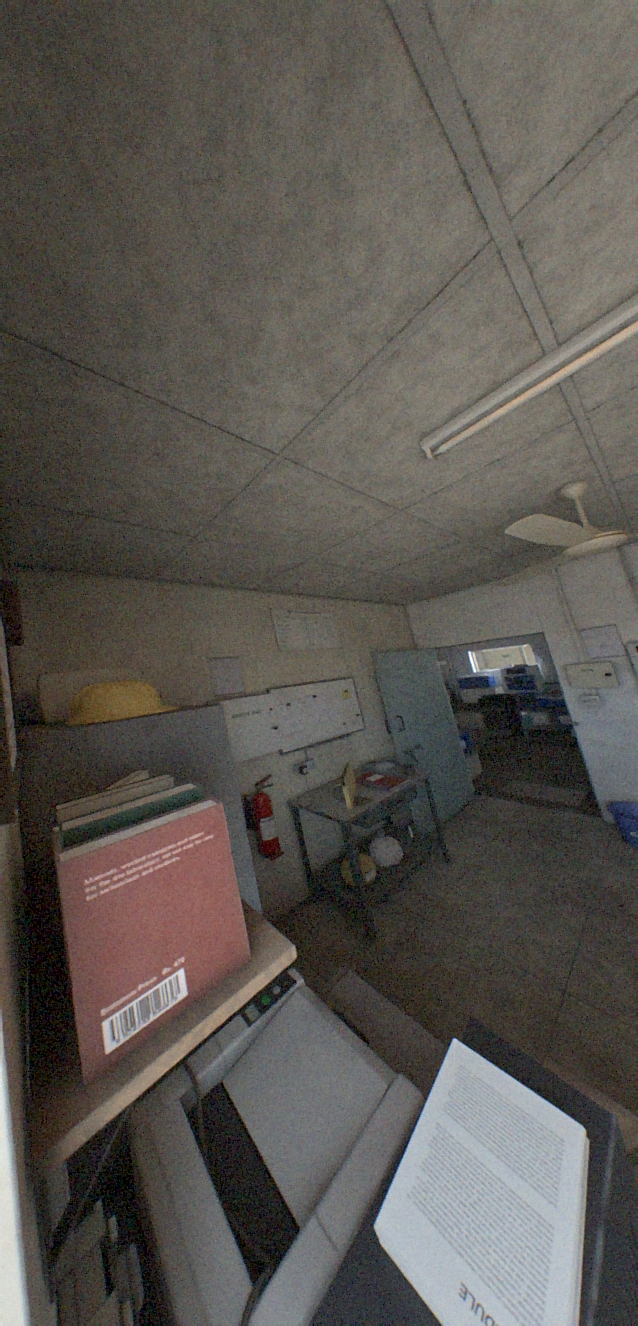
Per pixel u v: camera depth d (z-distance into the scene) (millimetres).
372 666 2920
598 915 1618
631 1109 940
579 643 2444
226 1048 636
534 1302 270
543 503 1446
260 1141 524
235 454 908
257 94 355
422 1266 292
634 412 928
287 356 648
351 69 347
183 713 858
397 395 773
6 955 251
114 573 1670
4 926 258
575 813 2616
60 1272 333
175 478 980
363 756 2567
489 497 1331
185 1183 468
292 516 1296
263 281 522
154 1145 513
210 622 1991
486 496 1320
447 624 3197
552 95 378
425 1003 1298
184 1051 294
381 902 1883
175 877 343
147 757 779
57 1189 345
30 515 1081
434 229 483
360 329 613
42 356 592
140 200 421
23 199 409
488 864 2110
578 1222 305
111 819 384
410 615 3488
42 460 846
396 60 345
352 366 686
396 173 424
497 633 2871
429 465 1065
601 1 326
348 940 1645
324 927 1747
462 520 1524
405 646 3356
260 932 409
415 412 832
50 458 842
